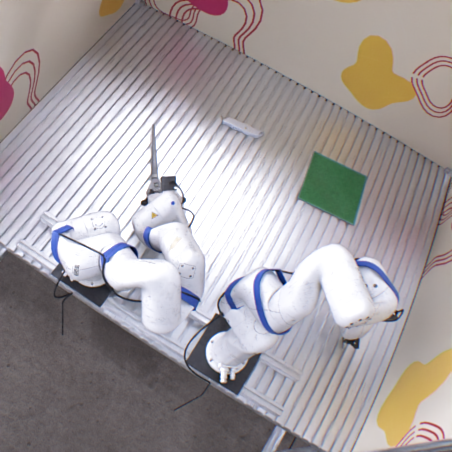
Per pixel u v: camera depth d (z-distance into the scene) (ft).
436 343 4.115
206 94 6.626
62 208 5.776
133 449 7.024
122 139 6.248
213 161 6.106
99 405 7.364
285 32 6.329
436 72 5.300
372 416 4.461
